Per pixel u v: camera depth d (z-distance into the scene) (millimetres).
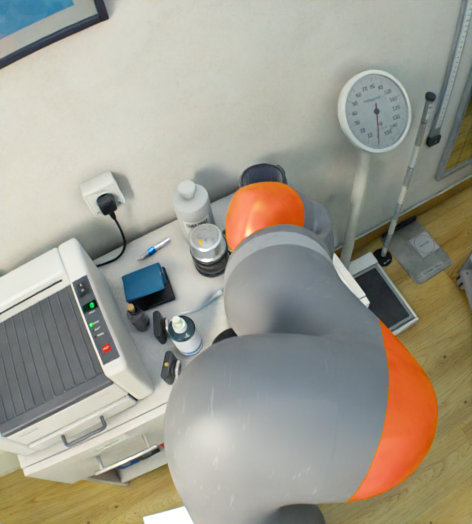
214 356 317
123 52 747
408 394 304
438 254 1856
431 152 1595
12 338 863
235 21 804
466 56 1222
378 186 1597
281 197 624
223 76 901
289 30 878
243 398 280
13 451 809
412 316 1666
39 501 1465
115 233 1119
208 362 314
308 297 416
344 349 323
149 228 1170
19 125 752
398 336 1690
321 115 1145
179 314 1028
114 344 782
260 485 281
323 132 1205
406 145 1468
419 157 1579
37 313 892
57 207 955
